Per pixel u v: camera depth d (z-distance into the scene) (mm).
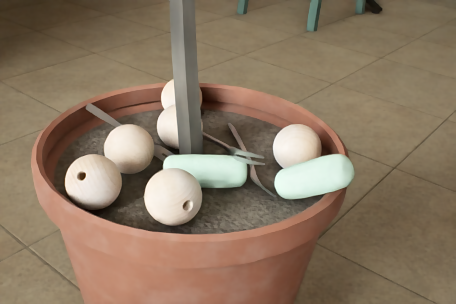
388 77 1583
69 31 1841
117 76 1485
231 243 402
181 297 449
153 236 398
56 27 1877
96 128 610
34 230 864
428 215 955
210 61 1630
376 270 818
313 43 1846
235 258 411
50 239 847
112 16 2035
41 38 1759
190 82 484
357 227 915
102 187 443
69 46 1697
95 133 599
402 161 1130
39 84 1409
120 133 501
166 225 456
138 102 656
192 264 407
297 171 470
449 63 1733
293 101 1387
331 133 564
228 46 1769
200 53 1692
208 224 460
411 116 1340
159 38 1812
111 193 451
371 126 1276
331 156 447
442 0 2609
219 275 435
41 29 1849
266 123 642
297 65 1636
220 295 452
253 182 523
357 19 2174
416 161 1132
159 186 430
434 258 848
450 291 781
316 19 1953
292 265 482
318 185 452
